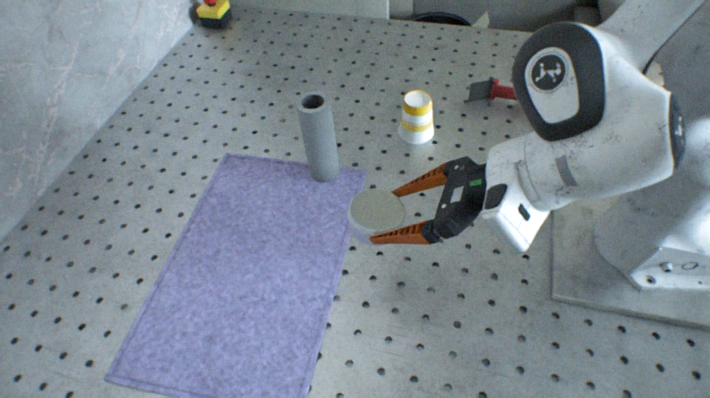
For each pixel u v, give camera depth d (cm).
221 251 80.7
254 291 75.4
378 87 108.5
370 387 65.2
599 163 40.8
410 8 215.3
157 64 119.5
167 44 122.0
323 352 68.8
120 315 74.2
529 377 64.9
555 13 200.7
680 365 64.8
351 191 88.0
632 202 66.9
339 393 65.2
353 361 67.7
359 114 102.7
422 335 69.7
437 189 87.8
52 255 82.5
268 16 132.1
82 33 94.9
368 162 93.2
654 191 62.1
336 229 82.5
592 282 71.8
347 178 90.1
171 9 121.0
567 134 42.0
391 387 65.1
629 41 47.1
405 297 73.8
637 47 46.9
